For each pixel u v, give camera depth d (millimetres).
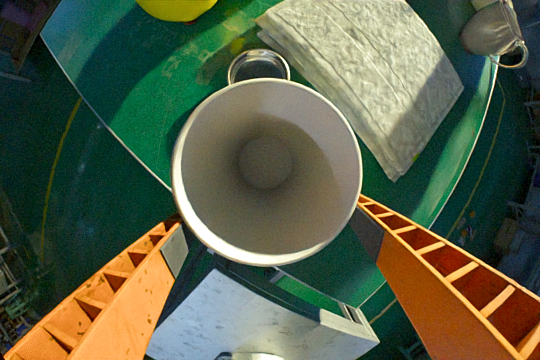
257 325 248
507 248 1107
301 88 64
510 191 1274
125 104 153
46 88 692
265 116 105
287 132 131
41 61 626
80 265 921
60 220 857
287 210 119
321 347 273
